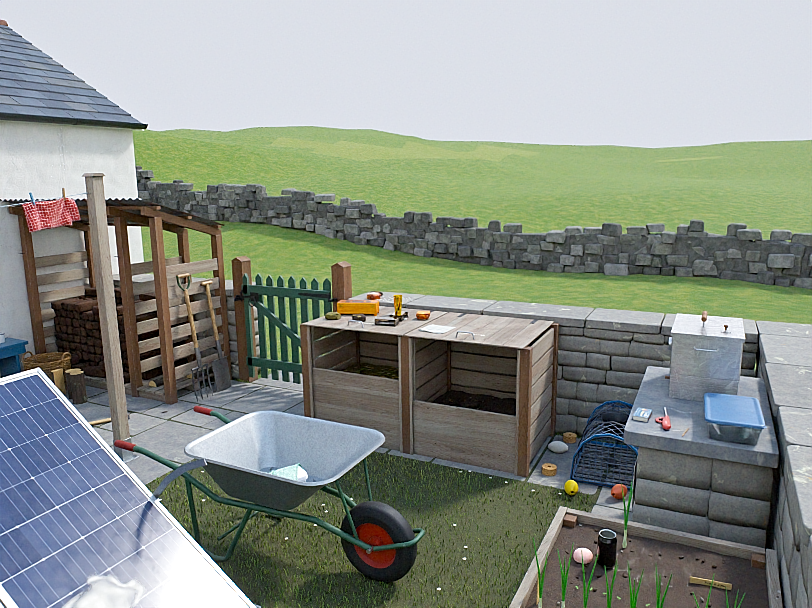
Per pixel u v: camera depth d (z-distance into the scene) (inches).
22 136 222.04
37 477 91.91
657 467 100.18
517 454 149.64
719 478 96.10
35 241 229.52
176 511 136.04
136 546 91.69
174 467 116.93
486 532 126.69
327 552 119.58
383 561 110.51
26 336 229.05
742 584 80.74
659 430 100.18
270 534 126.88
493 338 152.11
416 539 105.29
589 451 162.57
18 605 76.91
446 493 142.91
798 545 72.83
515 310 178.59
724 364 109.90
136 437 176.09
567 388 172.43
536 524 129.31
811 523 66.39
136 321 214.47
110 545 89.67
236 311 220.84
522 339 150.77
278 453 128.55
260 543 123.69
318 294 201.65
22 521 85.55
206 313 228.35
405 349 158.34
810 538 63.77
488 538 124.53
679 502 99.45
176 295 200.85
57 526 87.68
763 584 80.44
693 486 98.16
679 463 98.47
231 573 114.06
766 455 91.35
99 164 251.46
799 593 67.41
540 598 74.61
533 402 153.31
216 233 215.31
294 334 209.33
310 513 134.92
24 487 89.60
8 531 83.45
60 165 236.15
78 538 87.95
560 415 174.63
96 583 84.30
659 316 168.29
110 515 93.40
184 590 90.21
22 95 232.74
